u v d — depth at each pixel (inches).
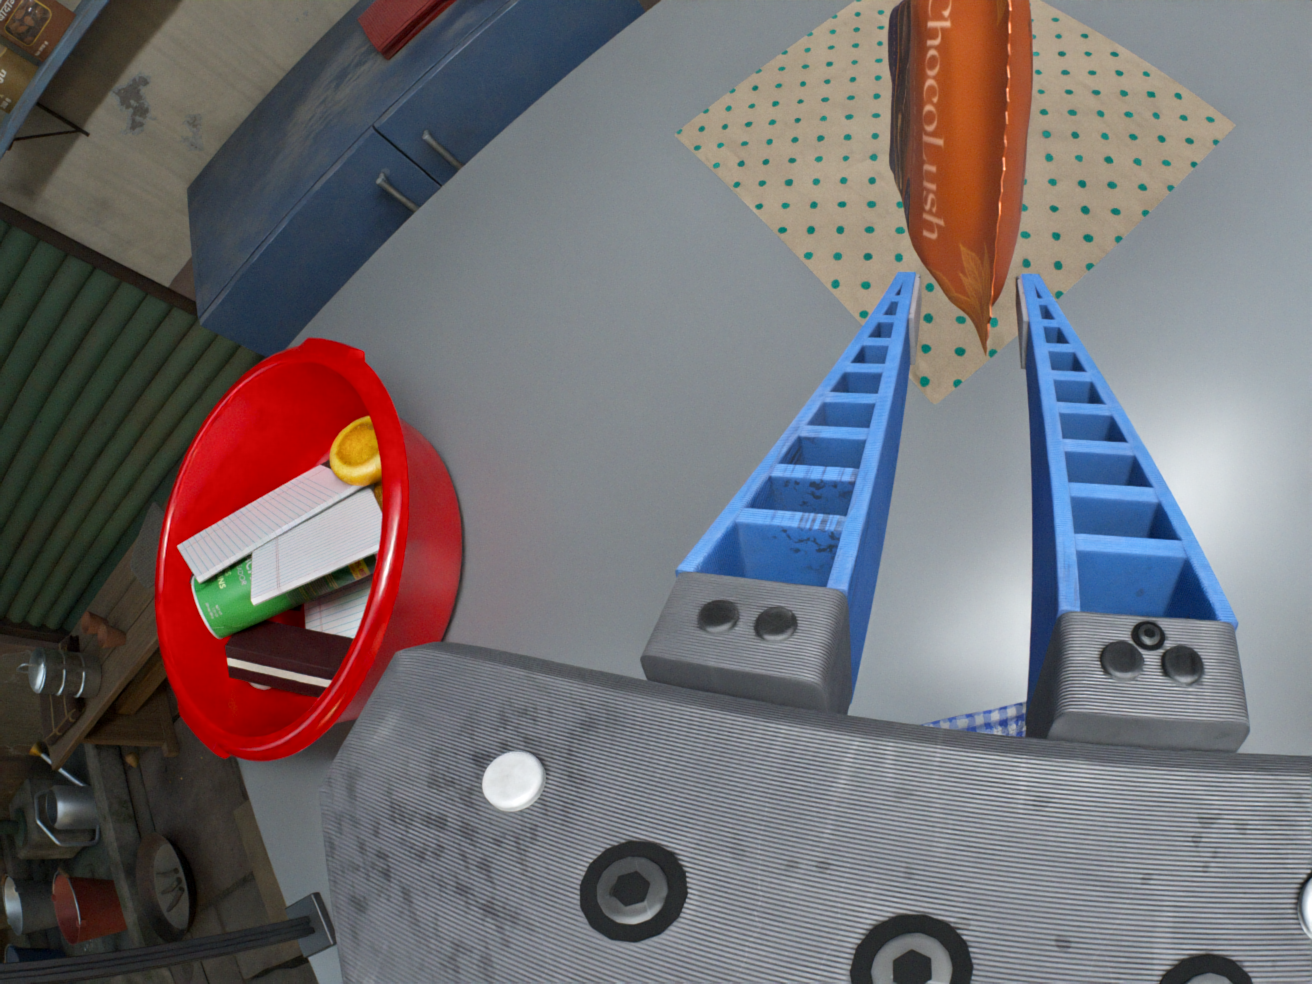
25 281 46.14
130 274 51.13
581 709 2.45
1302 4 16.26
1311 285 15.15
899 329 4.77
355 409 28.41
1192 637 2.23
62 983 14.47
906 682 18.16
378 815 2.28
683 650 2.88
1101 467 3.30
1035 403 4.04
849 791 1.97
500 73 36.97
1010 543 17.89
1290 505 14.43
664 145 27.02
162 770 82.91
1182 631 2.26
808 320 22.30
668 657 2.87
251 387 26.51
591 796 2.17
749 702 2.38
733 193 24.91
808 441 3.96
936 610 18.33
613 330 25.54
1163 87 18.49
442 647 2.94
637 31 29.89
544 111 30.90
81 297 50.86
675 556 22.16
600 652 22.39
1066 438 3.69
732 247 24.29
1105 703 2.17
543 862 2.02
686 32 28.49
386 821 2.25
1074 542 2.80
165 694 85.67
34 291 47.03
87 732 65.91
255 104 45.73
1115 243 18.34
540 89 39.09
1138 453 3.15
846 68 24.24
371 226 40.75
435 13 36.72
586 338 25.98
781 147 24.52
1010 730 16.23
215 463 27.89
